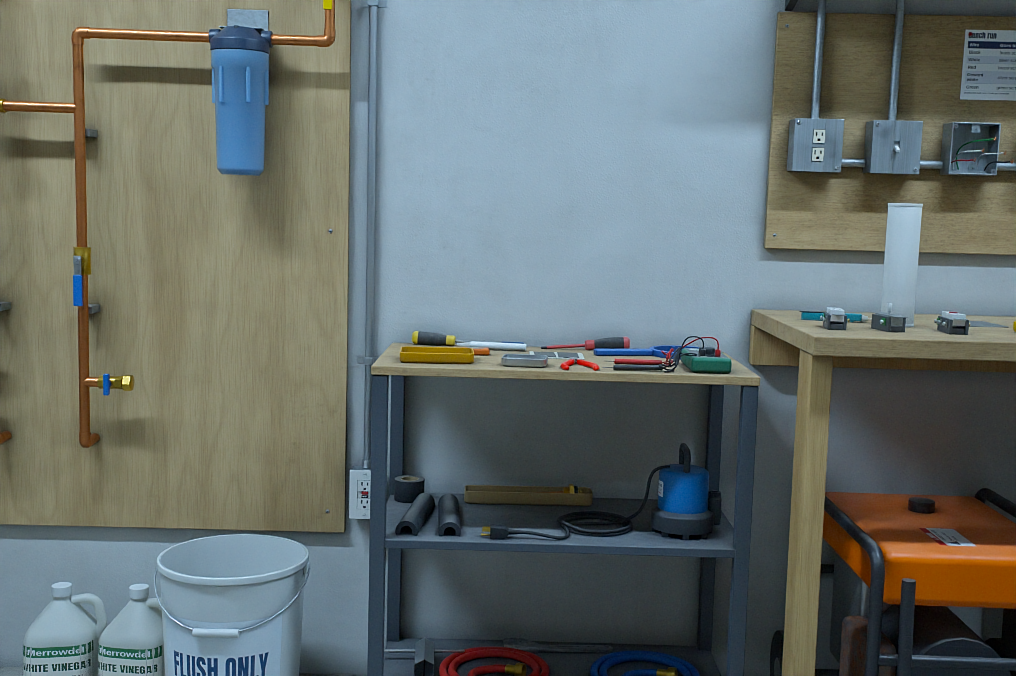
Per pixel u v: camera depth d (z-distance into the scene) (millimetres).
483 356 2436
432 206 2611
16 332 2627
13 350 2632
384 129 2591
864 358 2611
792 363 2612
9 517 2678
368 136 2574
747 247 2621
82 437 2580
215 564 2560
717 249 2622
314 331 2627
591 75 2577
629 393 2661
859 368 2654
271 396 2644
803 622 2175
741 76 2577
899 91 2561
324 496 2672
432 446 2676
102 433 2655
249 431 2654
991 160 2551
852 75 2557
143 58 2556
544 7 2559
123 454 2660
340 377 2639
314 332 2627
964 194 2587
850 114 2567
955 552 2173
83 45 2553
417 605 2721
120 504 2674
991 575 2159
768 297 2635
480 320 2641
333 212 2595
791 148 2542
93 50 2554
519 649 2630
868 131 2550
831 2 2558
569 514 2473
